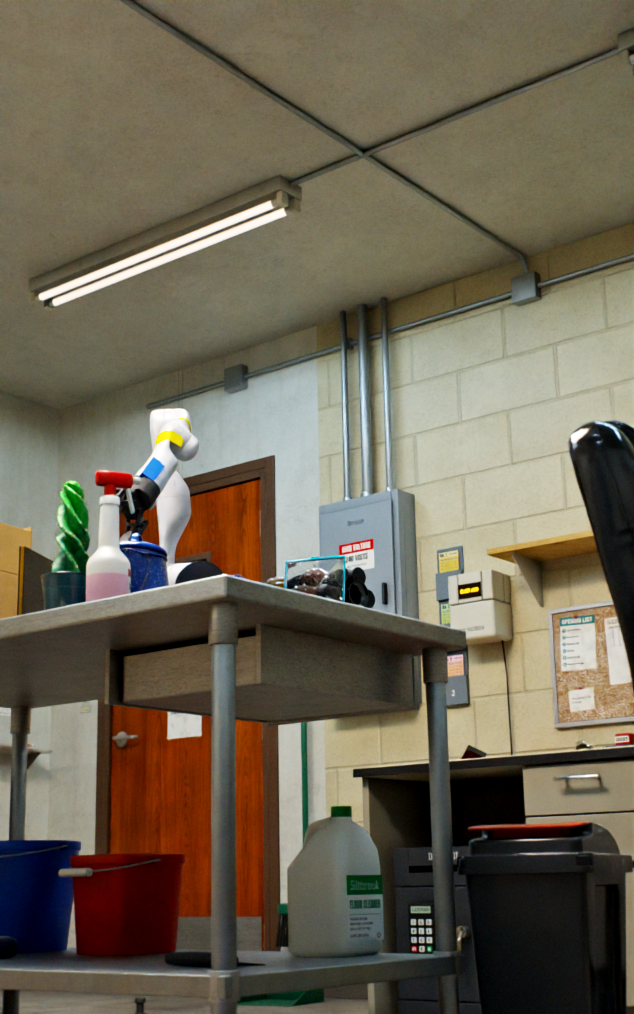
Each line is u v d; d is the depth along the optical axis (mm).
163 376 6208
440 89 4013
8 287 5274
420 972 2616
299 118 4151
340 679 2736
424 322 5319
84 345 5848
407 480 5250
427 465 5205
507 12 3664
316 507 5506
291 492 5603
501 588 4823
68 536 2824
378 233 4893
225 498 5831
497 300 5129
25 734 3639
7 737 6040
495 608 4768
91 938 3027
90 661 2962
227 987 2208
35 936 3194
